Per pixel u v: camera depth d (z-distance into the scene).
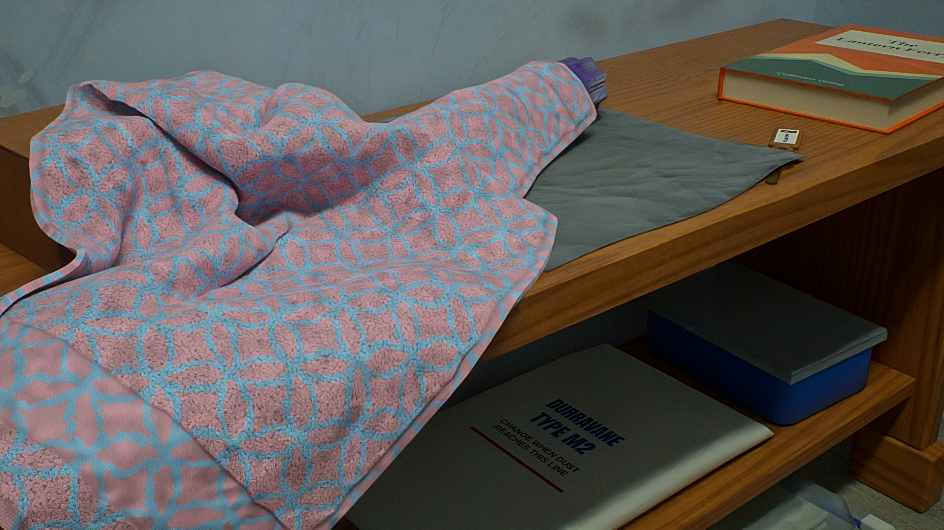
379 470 0.487
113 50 0.701
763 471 0.876
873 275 1.015
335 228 0.574
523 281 0.536
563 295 0.550
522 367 1.085
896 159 0.734
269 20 0.767
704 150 0.732
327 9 0.795
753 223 0.644
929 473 1.025
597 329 1.146
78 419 0.409
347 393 0.464
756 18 1.142
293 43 0.786
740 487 0.857
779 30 1.095
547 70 0.737
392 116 0.827
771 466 0.882
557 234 0.599
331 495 0.474
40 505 0.388
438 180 0.584
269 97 0.619
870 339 0.960
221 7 0.740
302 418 0.451
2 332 0.445
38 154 0.525
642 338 1.093
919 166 0.760
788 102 0.815
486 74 0.919
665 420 0.903
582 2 0.965
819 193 0.683
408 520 0.800
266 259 0.542
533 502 0.804
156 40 0.717
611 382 0.963
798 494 1.080
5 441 0.398
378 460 0.485
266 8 0.762
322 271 0.540
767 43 1.041
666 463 0.845
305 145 0.553
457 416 0.914
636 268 0.583
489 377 1.057
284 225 0.565
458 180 0.587
